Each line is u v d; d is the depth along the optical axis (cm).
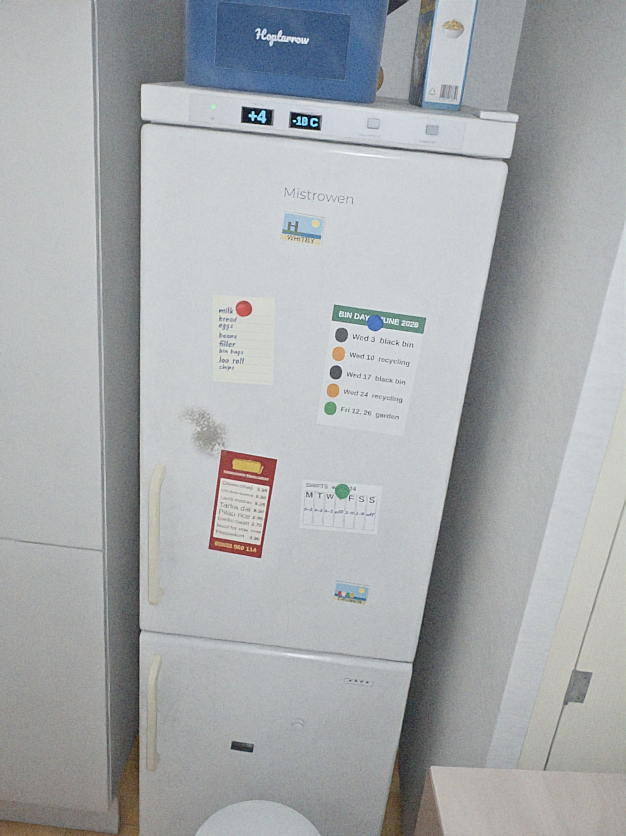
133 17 128.6
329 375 127.3
